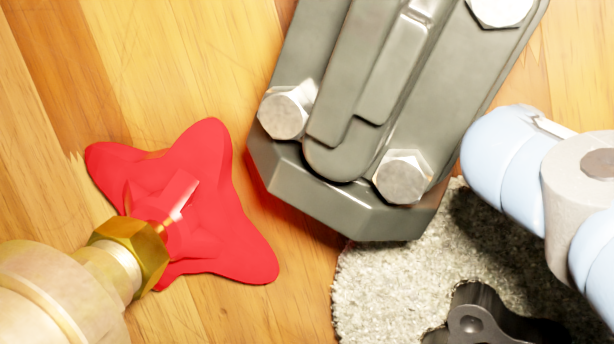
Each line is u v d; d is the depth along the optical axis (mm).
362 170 143
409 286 224
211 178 235
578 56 180
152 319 304
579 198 83
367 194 161
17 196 303
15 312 165
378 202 160
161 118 248
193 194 240
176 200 236
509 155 98
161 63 237
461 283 216
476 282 212
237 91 229
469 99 138
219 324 287
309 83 152
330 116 132
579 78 182
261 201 247
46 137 278
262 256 244
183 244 239
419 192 147
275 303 267
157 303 297
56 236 305
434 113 143
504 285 209
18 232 315
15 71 268
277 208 245
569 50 180
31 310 167
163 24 229
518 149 98
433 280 219
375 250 223
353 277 232
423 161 147
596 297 79
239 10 215
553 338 201
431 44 127
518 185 95
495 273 208
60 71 258
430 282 220
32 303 170
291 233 248
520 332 204
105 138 265
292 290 261
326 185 160
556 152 92
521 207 95
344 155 142
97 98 257
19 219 310
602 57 177
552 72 184
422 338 232
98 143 258
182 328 298
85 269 179
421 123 145
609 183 83
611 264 76
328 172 146
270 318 272
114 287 201
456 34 133
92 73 252
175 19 226
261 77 223
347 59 123
